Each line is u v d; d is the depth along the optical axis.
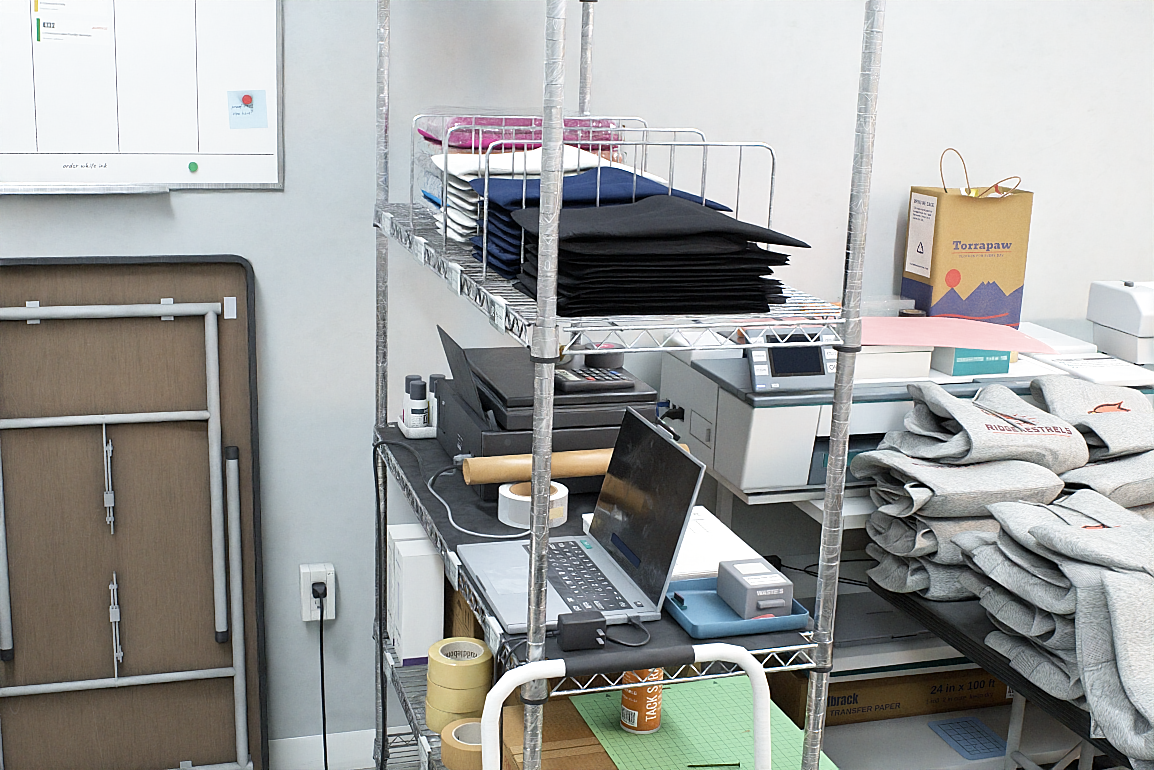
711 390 2.920
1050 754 3.120
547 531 1.792
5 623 2.831
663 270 1.820
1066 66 3.386
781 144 3.211
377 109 2.765
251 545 2.987
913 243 3.289
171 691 2.982
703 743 2.227
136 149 2.784
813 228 3.288
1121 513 2.298
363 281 2.999
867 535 3.545
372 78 2.899
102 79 2.732
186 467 2.922
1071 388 2.843
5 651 2.837
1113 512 2.300
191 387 2.901
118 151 2.774
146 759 2.987
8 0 2.645
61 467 2.846
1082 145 3.454
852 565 3.392
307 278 2.961
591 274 1.779
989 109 3.351
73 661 2.910
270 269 2.933
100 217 2.805
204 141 2.819
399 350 3.060
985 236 3.250
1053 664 2.156
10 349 2.782
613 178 2.141
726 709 2.343
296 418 3.028
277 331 2.969
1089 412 2.829
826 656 1.960
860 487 2.919
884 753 3.087
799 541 3.488
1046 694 2.156
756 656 3.308
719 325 1.781
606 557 2.202
